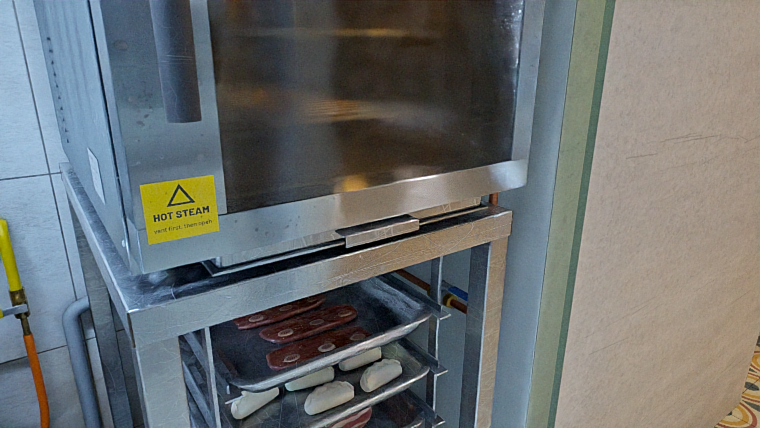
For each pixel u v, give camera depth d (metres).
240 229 0.472
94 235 0.644
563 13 0.739
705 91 0.883
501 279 0.780
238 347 0.753
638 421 1.117
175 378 0.510
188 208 0.438
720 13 0.840
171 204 0.429
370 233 0.554
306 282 0.568
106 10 0.366
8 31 0.957
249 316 0.812
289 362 0.697
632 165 0.808
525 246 0.878
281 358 0.706
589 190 0.756
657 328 1.040
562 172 0.810
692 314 1.132
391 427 0.875
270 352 0.741
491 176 0.655
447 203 0.622
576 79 0.767
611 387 0.988
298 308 0.837
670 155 0.872
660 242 0.941
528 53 0.633
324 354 0.671
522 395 0.951
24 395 1.143
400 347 0.866
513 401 0.974
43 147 1.038
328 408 0.765
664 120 0.828
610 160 0.767
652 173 0.853
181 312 0.493
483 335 0.793
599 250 0.820
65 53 0.605
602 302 0.873
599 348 0.913
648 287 0.963
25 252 1.069
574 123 0.793
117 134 0.404
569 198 0.841
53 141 1.045
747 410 1.552
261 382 0.616
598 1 0.747
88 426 1.214
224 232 0.464
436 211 0.638
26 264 1.076
